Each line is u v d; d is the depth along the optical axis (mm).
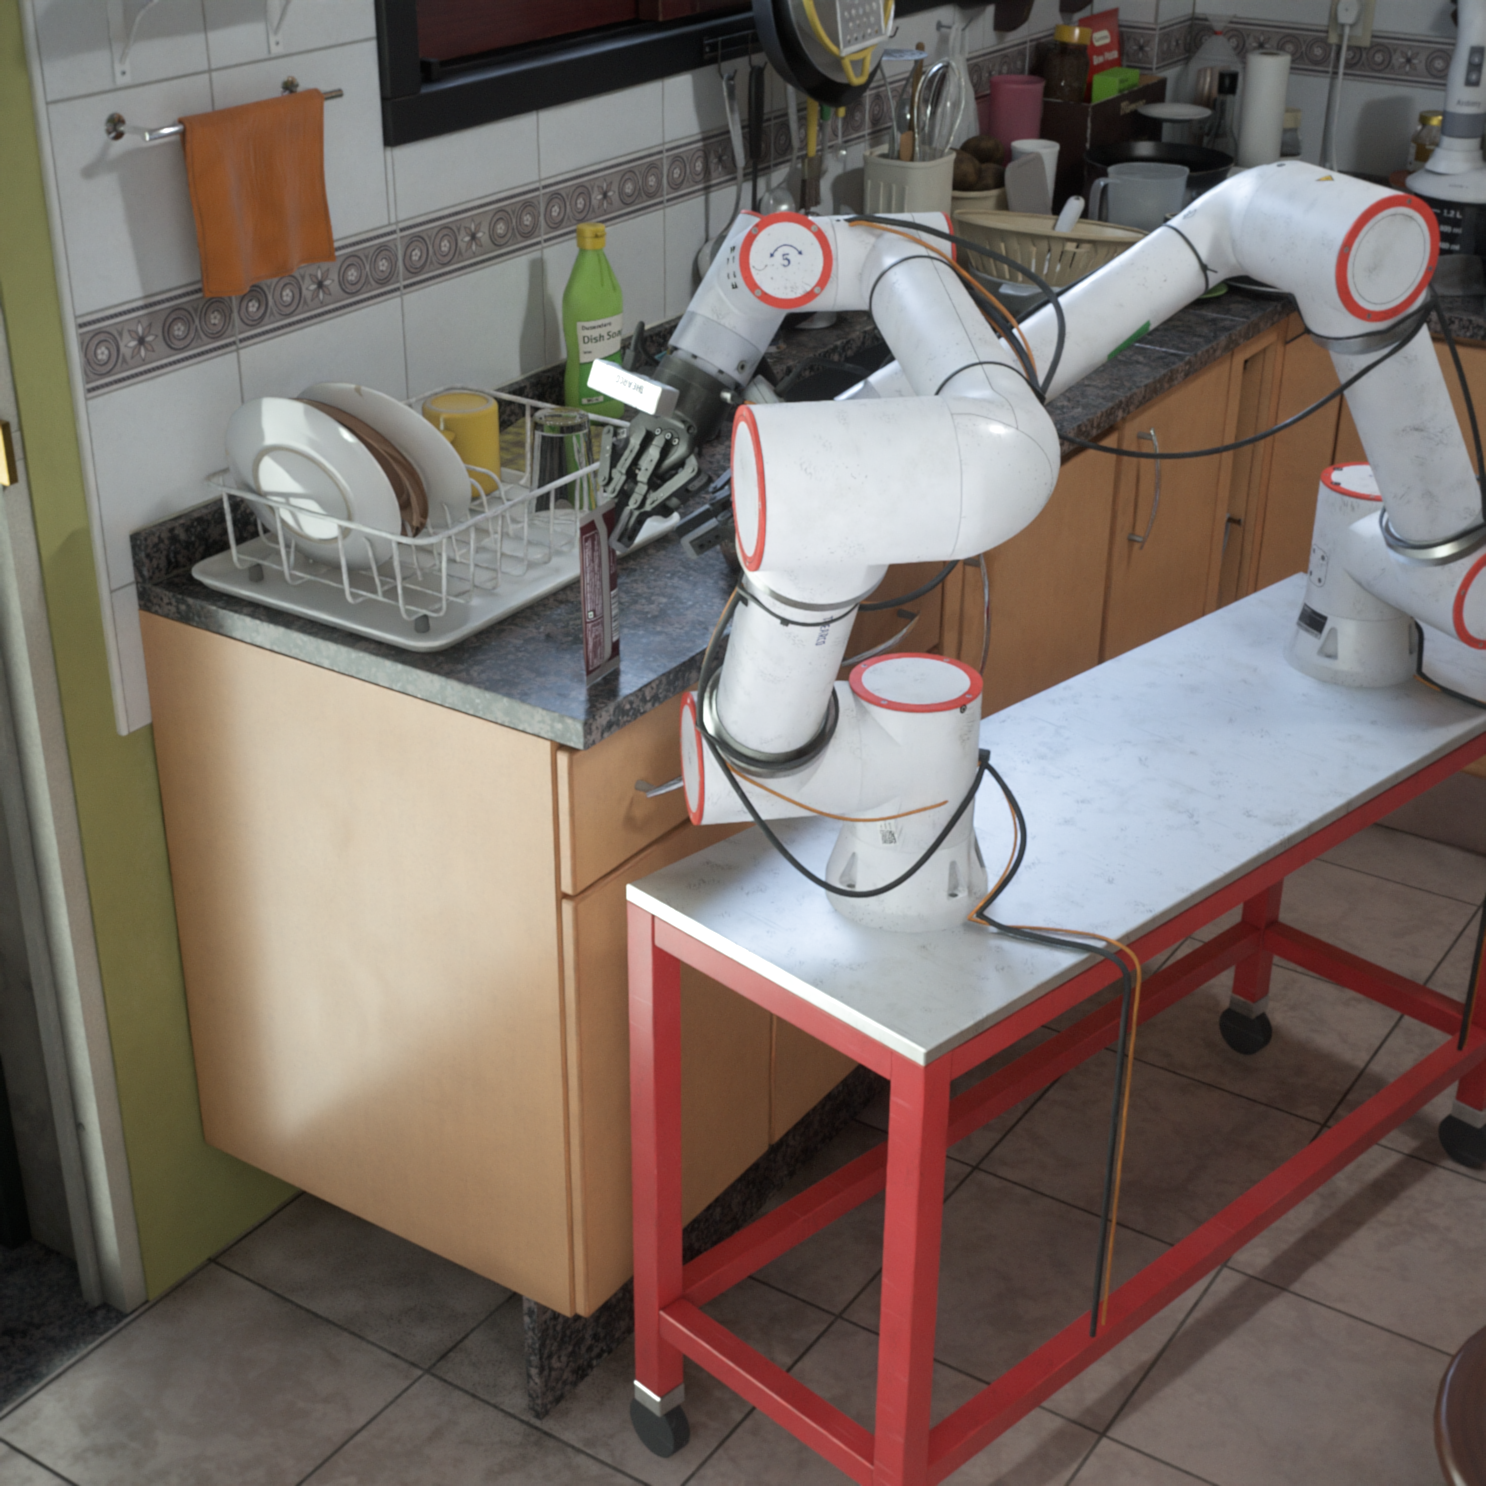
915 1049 1809
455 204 2492
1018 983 1892
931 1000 1868
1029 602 2748
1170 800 2188
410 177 2417
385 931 2214
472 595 2114
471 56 2555
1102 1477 2314
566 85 2580
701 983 2292
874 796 1918
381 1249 2629
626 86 2677
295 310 2321
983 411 1541
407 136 2378
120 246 2105
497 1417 2385
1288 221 2045
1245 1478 2314
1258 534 3416
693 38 2765
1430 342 2114
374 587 2207
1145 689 2416
